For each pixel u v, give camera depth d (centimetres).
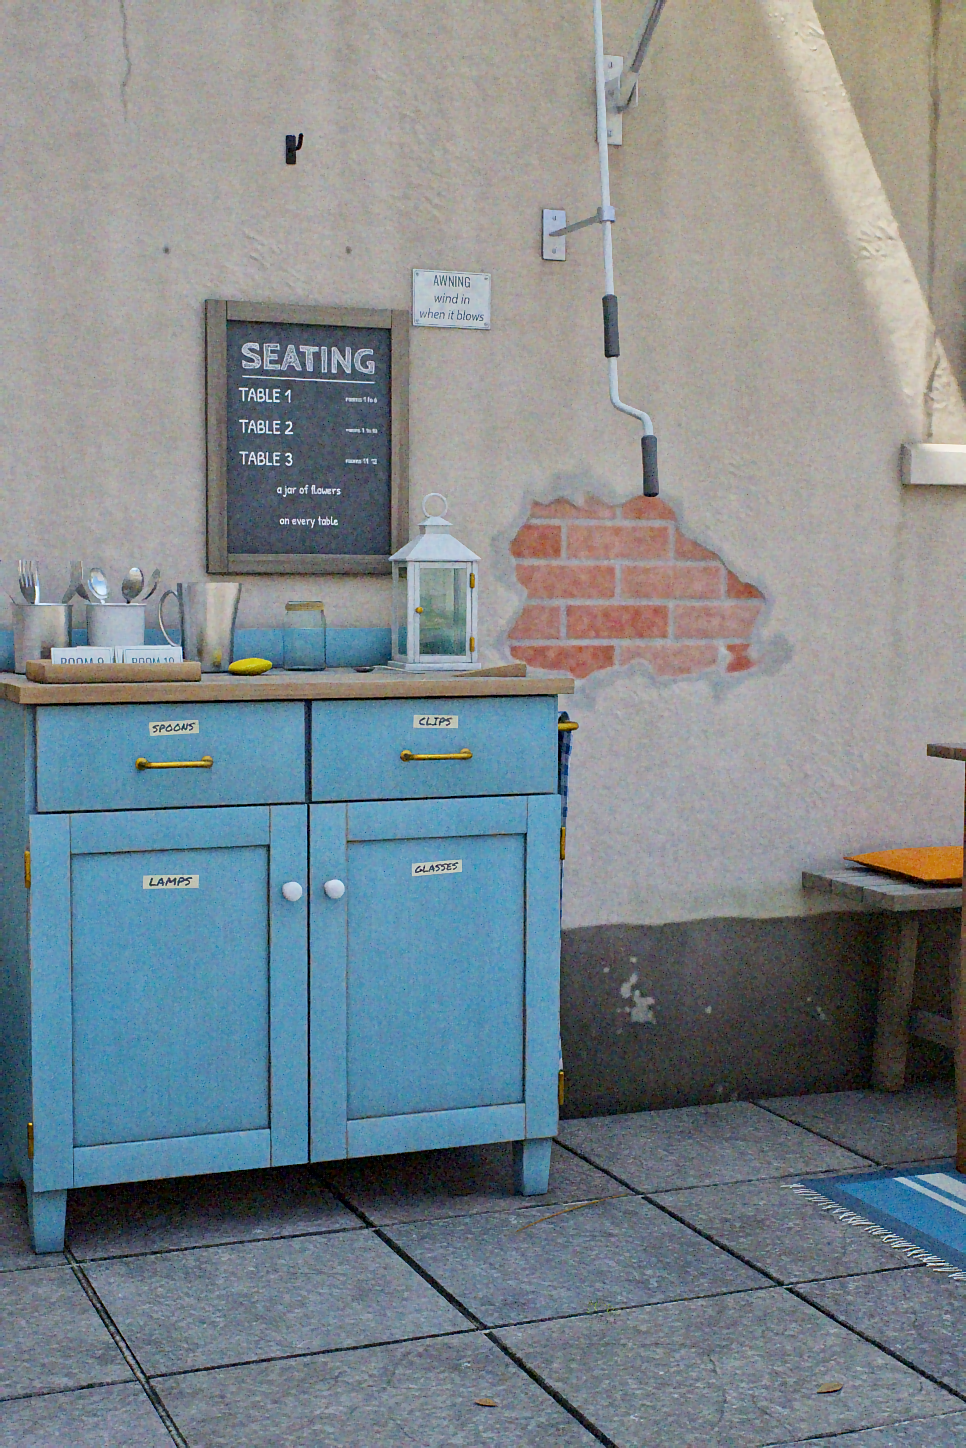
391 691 316.4
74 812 302.6
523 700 326.8
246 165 350.1
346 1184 342.5
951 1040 391.1
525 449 373.4
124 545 346.7
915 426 404.6
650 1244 312.5
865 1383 258.8
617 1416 248.2
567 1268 301.4
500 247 368.8
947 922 384.0
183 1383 257.7
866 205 396.9
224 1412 248.9
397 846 321.0
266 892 313.4
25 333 338.1
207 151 347.4
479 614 372.2
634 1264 303.3
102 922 304.1
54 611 327.4
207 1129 312.5
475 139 365.5
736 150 385.4
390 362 361.2
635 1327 277.9
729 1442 241.0
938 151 402.2
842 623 401.4
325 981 317.2
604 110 352.0
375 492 362.0
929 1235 316.3
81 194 339.9
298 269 354.9
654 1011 391.6
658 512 384.5
